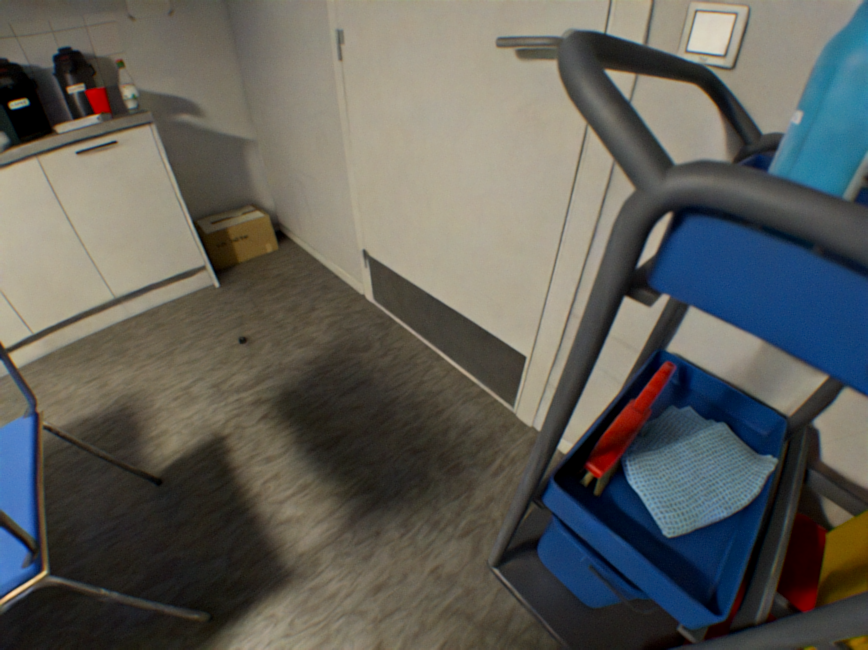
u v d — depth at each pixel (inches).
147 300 64.74
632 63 9.54
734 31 14.31
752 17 13.60
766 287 6.79
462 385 50.22
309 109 53.02
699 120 18.07
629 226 7.76
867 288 5.27
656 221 7.53
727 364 22.97
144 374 51.45
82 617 26.03
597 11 18.73
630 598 19.29
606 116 7.01
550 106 24.28
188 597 28.86
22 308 47.55
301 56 47.71
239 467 39.80
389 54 33.87
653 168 6.82
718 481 17.35
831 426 18.72
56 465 38.22
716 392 22.38
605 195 24.78
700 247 7.55
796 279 6.26
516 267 34.39
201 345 56.92
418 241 45.47
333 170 55.89
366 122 42.38
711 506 16.32
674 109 18.80
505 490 38.06
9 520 13.71
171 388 49.28
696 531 16.33
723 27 14.59
